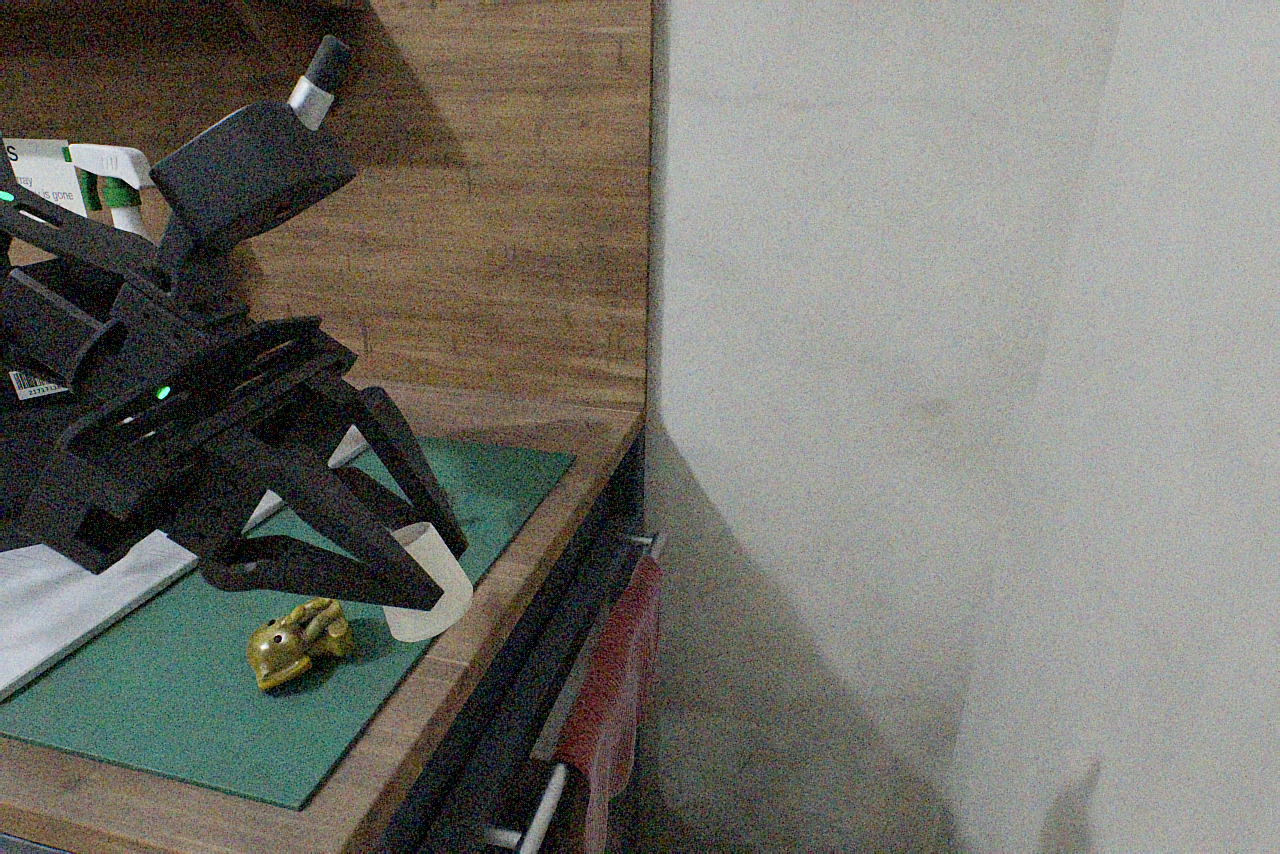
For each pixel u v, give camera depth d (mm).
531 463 721
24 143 962
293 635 437
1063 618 636
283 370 333
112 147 822
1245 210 425
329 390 303
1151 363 522
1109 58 664
